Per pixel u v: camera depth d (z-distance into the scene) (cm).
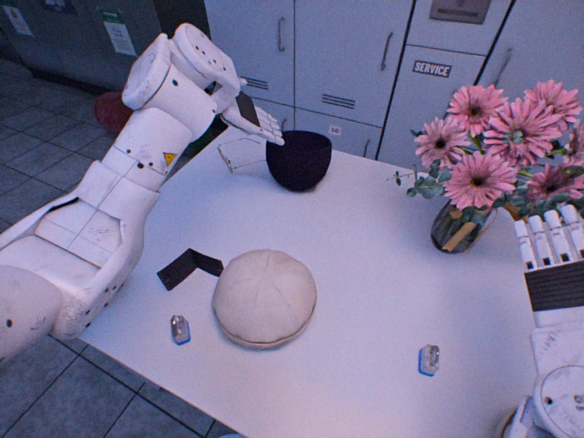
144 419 107.5
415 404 49.7
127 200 37.5
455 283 65.2
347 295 63.2
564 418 27.4
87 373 117.7
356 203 82.1
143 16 197.7
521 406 31.8
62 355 122.3
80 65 261.1
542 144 46.8
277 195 84.2
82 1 211.8
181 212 79.5
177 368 53.3
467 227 60.8
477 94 51.6
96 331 57.8
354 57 106.2
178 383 51.7
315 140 88.0
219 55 46.4
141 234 42.3
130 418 107.7
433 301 62.3
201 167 92.7
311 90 122.3
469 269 67.7
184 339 55.3
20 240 33.9
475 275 66.6
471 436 46.8
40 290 31.0
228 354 55.0
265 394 50.6
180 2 206.1
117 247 38.1
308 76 118.7
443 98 102.6
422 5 88.2
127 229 38.4
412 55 98.0
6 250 32.4
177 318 55.1
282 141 65.9
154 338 56.9
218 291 54.1
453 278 66.1
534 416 30.7
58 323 32.4
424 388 51.3
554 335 31.3
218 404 49.6
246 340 51.4
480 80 94.2
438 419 48.3
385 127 119.0
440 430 47.3
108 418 107.6
